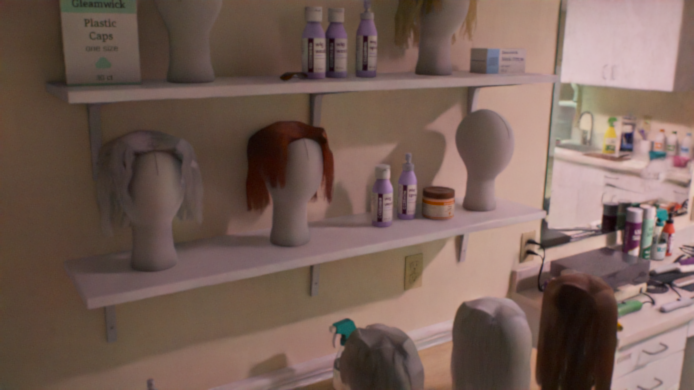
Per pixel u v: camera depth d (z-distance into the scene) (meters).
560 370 1.678
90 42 1.255
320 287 1.862
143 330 1.600
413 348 1.324
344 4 1.711
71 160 1.426
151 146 1.318
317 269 1.820
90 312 1.520
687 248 2.799
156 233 1.388
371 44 1.580
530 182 2.250
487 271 2.227
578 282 1.655
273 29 1.618
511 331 1.446
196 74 1.355
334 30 1.544
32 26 1.330
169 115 1.523
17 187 1.379
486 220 1.820
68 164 1.425
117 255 1.500
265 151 1.485
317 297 1.864
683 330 2.200
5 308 1.416
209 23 1.362
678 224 2.828
